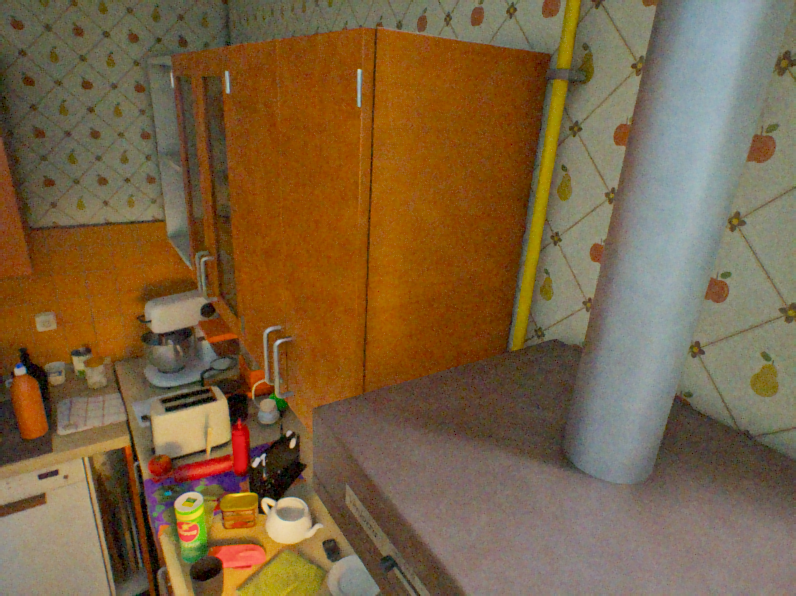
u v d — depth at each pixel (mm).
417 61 682
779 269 599
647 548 470
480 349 956
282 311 1052
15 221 1668
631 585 432
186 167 1623
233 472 1685
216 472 1649
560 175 837
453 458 570
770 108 582
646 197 453
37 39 1791
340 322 822
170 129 2089
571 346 874
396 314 813
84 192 2021
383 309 795
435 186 769
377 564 554
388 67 662
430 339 874
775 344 615
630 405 514
